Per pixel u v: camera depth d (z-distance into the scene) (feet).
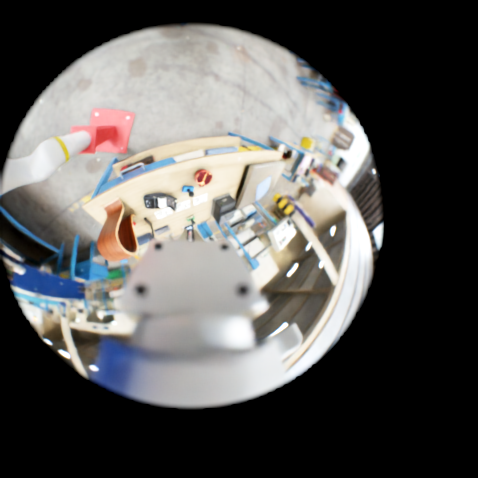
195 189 1.843
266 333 6.339
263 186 2.261
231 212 2.279
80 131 0.651
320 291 4.794
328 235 13.120
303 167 3.214
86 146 0.812
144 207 1.660
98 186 1.438
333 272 3.717
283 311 8.328
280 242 1.864
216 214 2.445
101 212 1.301
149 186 1.407
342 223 8.672
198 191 1.914
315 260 11.953
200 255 0.190
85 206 1.071
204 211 2.529
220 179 1.892
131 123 1.921
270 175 2.006
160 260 0.172
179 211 2.136
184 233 0.376
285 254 23.566
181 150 2.676
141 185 1.335
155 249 0.201
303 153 2.593
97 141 1.073
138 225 1.924
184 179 1.577
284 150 4.139
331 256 7.614
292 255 22.715
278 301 11.864
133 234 1.368
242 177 2.102
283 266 21.575
